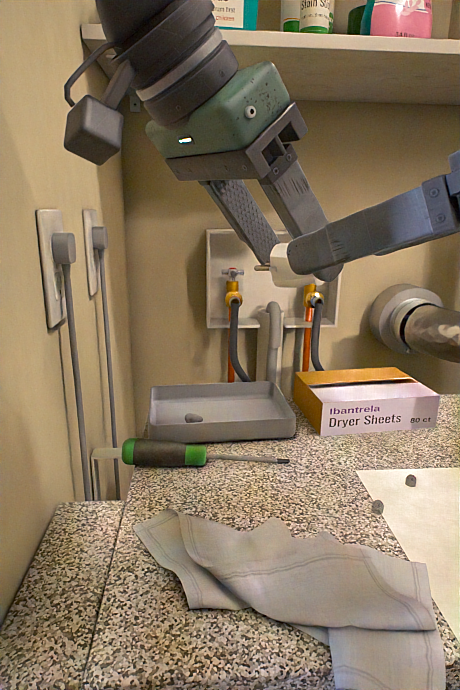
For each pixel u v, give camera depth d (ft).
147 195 3.074
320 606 1.094
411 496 1.629
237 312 2.951
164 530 1.436
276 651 1.051
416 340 2.962
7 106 1.190
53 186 1.566
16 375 1.234
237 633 1.094
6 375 1.170
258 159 0.878
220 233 2.958
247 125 0.843
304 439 2.030
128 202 3.078
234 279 3.146
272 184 0.946
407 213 0.779
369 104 3.013
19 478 1.249
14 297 1.225
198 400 2.387
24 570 1.279
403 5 2.253
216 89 0.875
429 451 1.942
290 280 1.187
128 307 3.238
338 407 2.035
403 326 3.479
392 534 1.438
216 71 0.863
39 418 1.410
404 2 2.251
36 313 1.391
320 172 3.113
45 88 1.491
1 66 1.155
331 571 1.170
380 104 3.018
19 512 1.247
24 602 1.172
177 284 3.260
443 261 3.356
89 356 2.065
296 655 1.042
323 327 3.434
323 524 1.480
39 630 1.095
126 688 0.981
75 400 1.824
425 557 1.342
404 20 2.269
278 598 1.130
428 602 1.179
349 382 2.449
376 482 1.711
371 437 2.056
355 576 1.188
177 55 0.826
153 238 3.157
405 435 2.079
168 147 1.063
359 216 0.839
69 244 1.495
